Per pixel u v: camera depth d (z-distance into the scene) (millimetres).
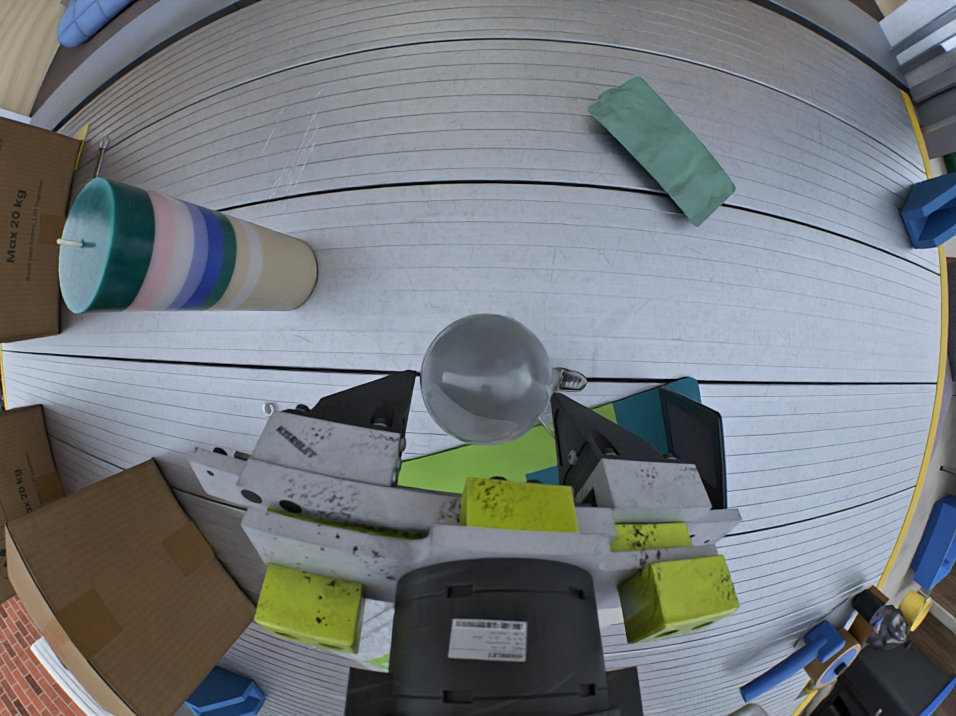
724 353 278
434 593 77
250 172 291
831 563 287
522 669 59
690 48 245
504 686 56
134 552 242
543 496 93
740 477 287
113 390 336
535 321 288
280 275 243
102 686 122
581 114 265
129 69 300
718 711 324
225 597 314
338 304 299
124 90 293
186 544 312
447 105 274
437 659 63
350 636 82
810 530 285
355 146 283
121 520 248
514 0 254
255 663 368
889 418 263
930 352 245
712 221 267
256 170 291
